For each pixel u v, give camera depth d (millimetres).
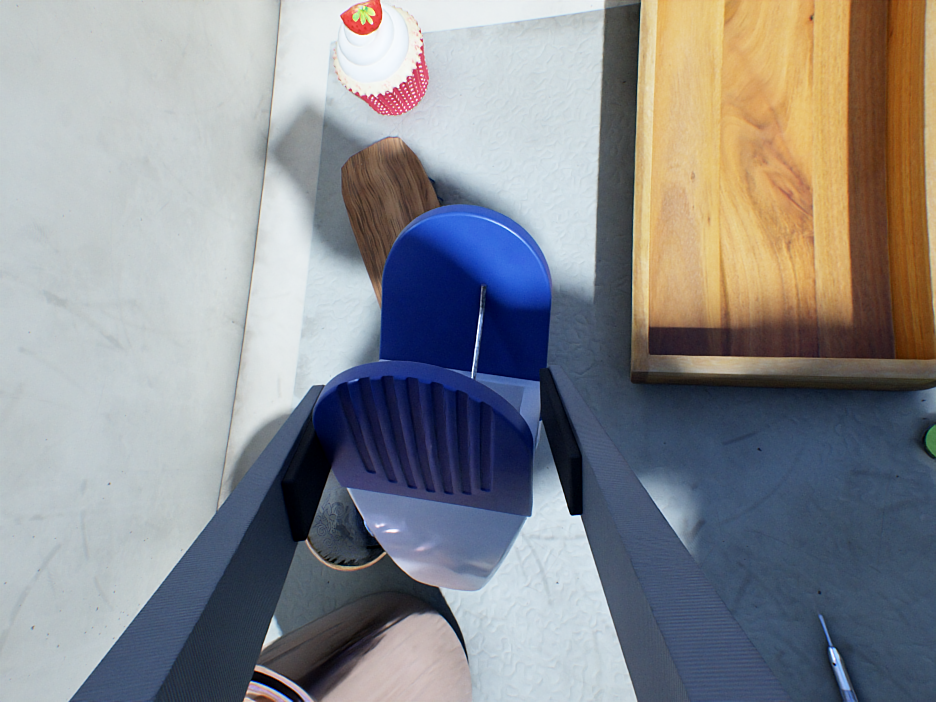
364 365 86
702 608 59
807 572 352
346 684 260
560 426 97
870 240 368
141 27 385
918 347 330
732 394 378
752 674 52
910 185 344
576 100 441
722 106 404
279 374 458
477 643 386
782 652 349
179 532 416
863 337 359
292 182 488
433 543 134
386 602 364
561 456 97
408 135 470
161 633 61
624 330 401
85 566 352
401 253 120
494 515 120
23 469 317
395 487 115
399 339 131
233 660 70
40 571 328
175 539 413
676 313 385
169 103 403
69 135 338
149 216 386
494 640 384
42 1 328
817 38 398
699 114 406
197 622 62
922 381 319
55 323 329
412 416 89
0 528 309
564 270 419
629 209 416
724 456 373
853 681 340
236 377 466
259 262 481
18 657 322
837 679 338
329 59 500
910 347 338
